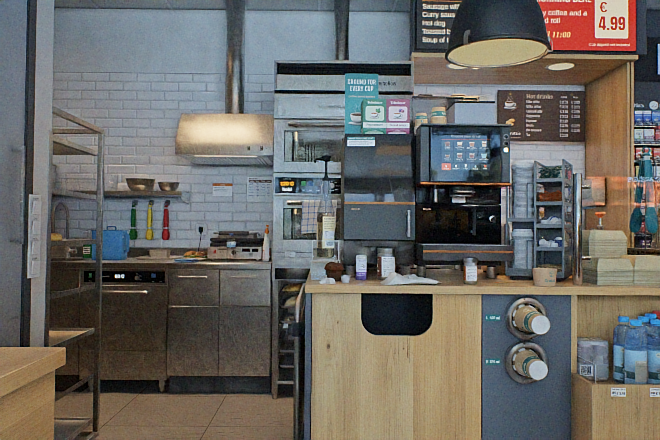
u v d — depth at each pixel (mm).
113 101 4720
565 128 4727
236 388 4036
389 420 1970
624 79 4134
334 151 4040
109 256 4247
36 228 2076
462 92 4747
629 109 4092
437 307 1980
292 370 4193
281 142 3872
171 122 4721
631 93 4082
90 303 3966
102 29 4732
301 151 3982
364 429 1968
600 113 4489
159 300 3971
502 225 2584
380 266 2187
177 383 4033
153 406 3706
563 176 2173
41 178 2139
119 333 3964
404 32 4754
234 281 3978
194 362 3964
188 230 4705
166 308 3971
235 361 3966
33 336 2090
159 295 3972
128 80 4726
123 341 3963
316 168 3871
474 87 4749
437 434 1970
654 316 2022
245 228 4710
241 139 4114
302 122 3808
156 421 3417
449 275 2451
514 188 2264
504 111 4726
